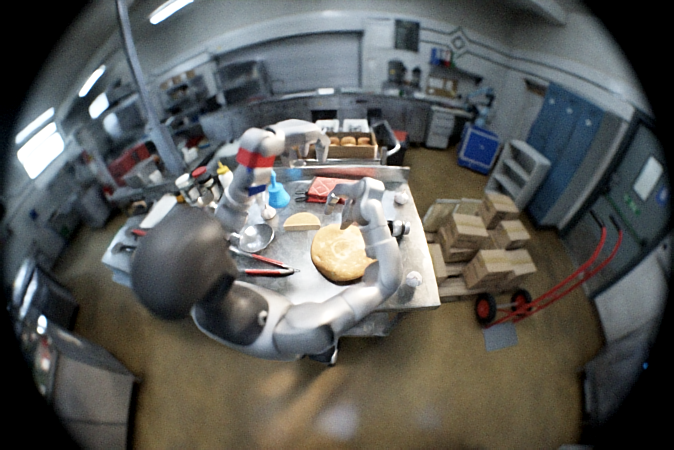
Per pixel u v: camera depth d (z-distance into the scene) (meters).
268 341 0.258
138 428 0.481
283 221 0.758
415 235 0.684
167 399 0.772
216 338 0.264
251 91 2.881
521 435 0.451
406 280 0.546
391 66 2.315
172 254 0.141
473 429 0.641
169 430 0.592
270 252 0.661
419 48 2.147
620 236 0.265
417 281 0.526
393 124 2.700
